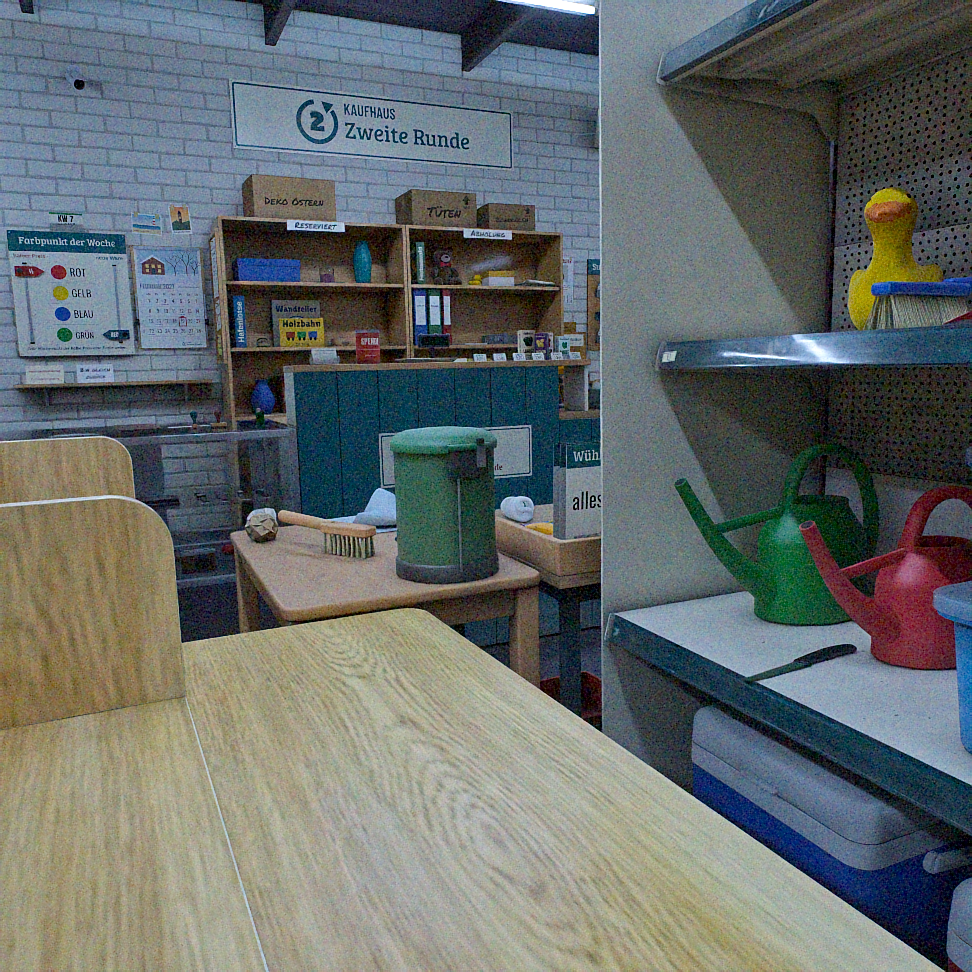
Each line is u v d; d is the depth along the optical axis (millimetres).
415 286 4573
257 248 4510
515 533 1529
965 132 1226
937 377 1300
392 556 1525
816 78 1338
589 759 773
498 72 4980
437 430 1331
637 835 647
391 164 4778
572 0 3334
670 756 1474
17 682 511
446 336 3243
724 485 1448
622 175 1288
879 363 950
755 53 1242
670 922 546
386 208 4801
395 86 4734
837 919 544
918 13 1124
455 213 4642
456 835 653
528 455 3186
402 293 4575
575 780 735
